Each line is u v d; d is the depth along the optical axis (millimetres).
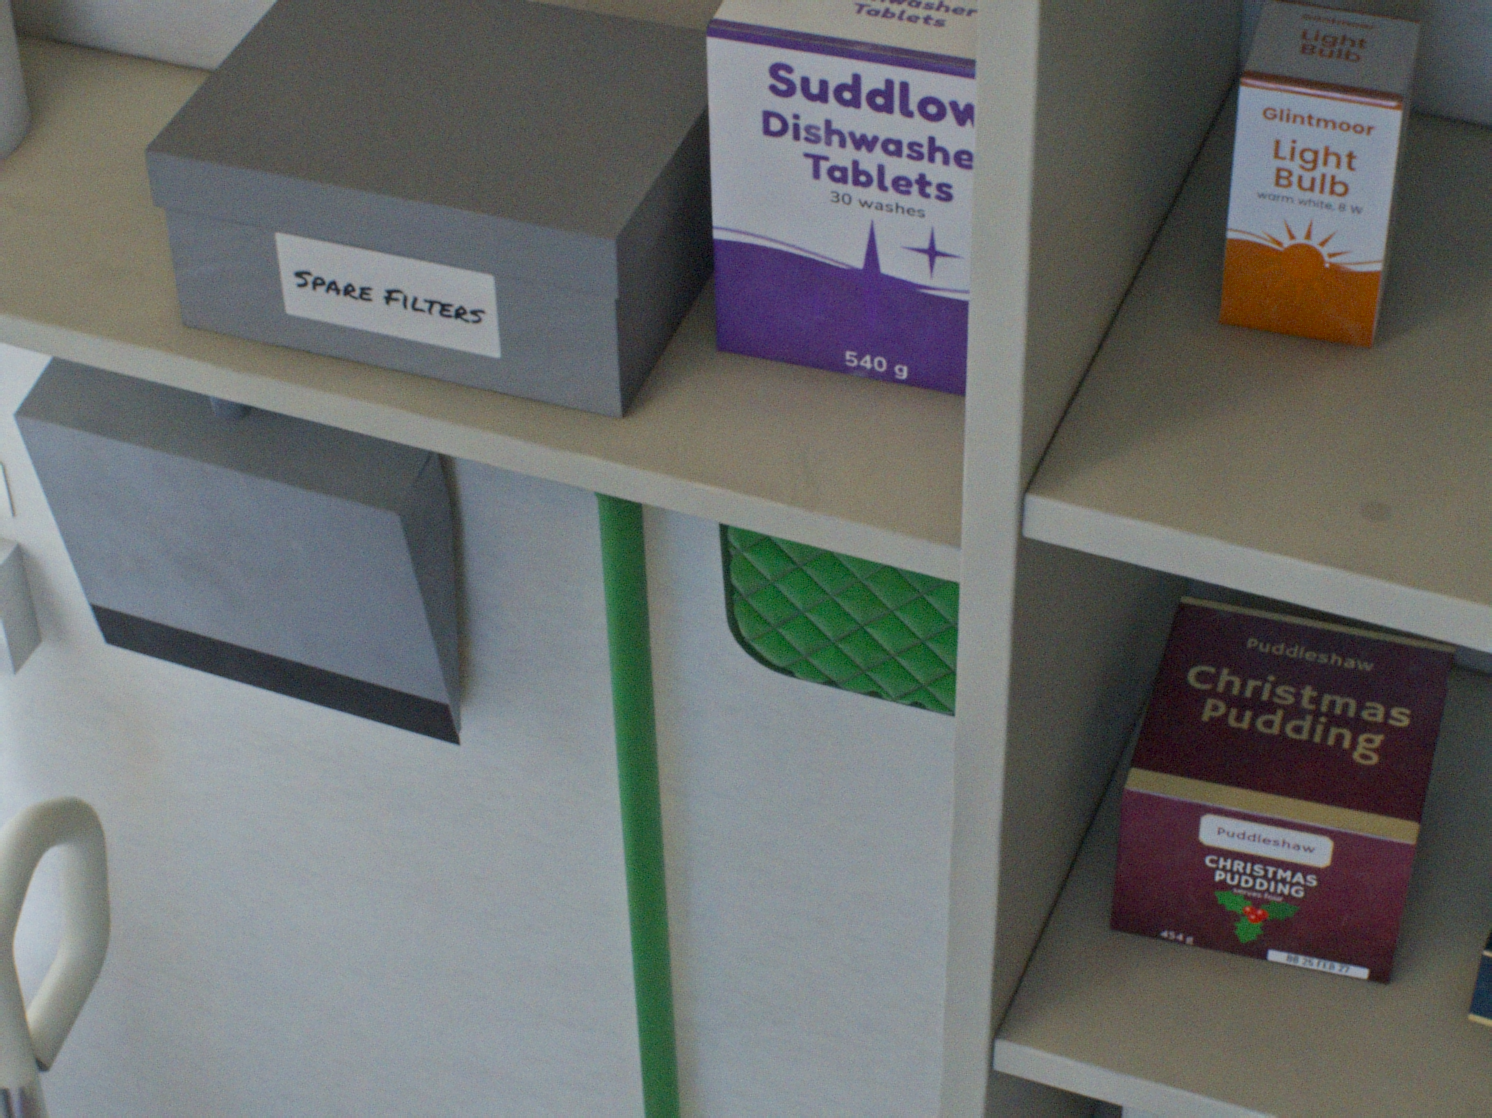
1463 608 1126
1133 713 1523
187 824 2067
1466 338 1238
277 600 1792
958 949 1348
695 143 1399
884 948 1872
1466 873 1452
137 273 1488
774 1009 1951
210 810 2046
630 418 1398
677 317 1441
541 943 1999
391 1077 2169
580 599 1775
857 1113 1989
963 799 1285
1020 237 1089
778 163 1352
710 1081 2027
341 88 1419
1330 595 1146
